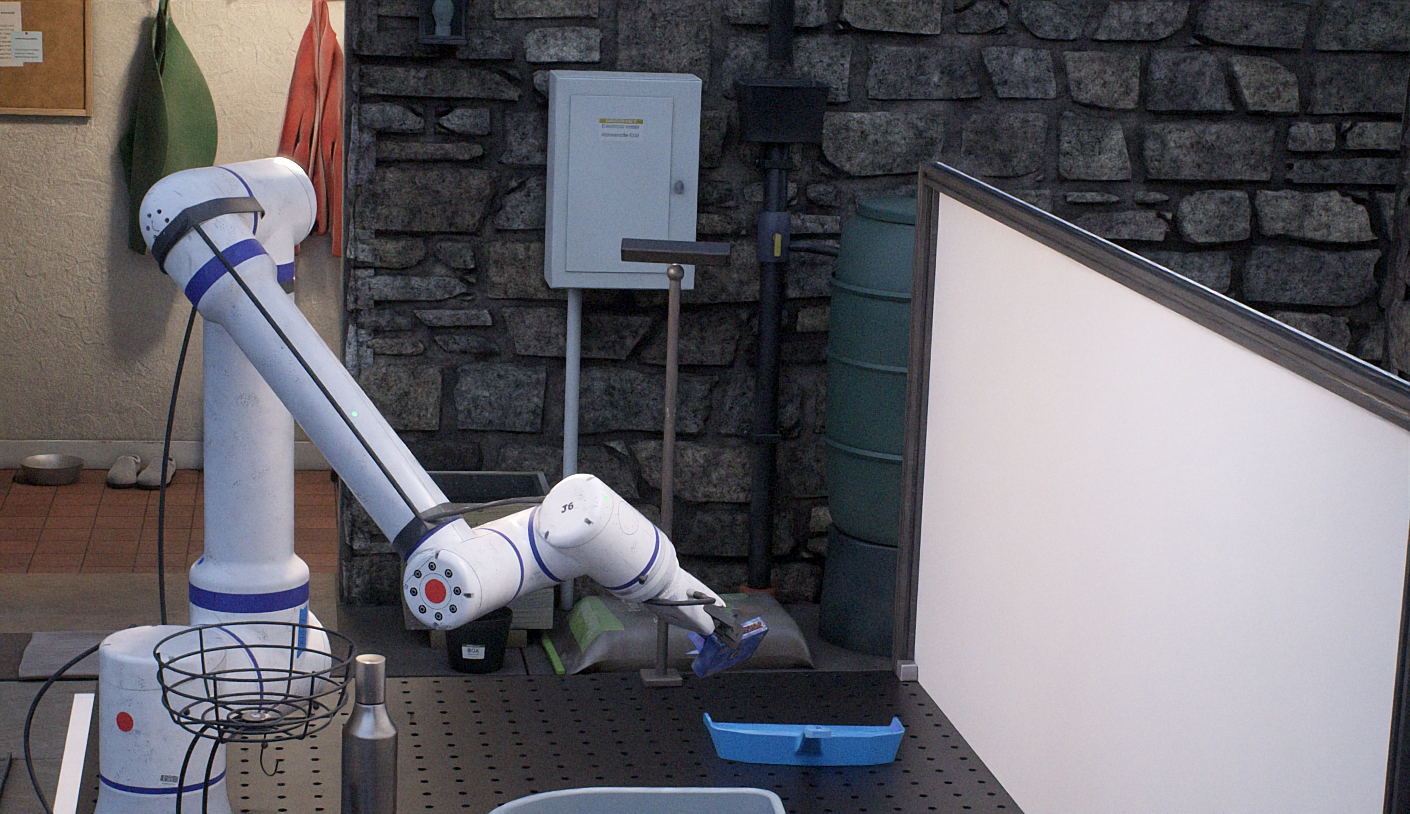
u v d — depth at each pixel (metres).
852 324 7.321
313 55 9.012
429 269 7.603
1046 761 3.687
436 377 7.650
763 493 7.746
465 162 7.567
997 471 3.928
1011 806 3.816
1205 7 7.763
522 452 7.734
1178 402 3.177
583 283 7.438
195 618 3.544
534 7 7.483
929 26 7.653
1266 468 2.906
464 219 7.566
